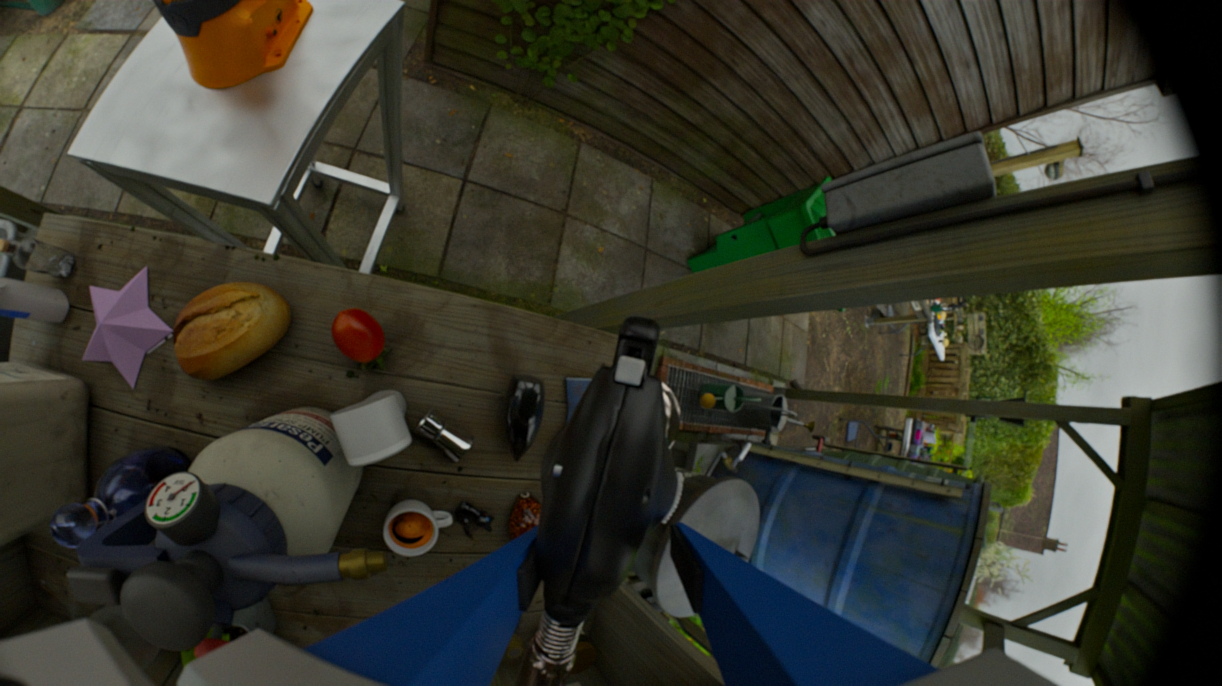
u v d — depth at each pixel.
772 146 1.291
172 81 0.221
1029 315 3.465
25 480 0.107
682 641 0.338
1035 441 3.891
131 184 0.272
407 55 1.107
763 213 1.503
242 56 0.240
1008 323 3.831
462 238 1.245
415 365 0.396
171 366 0.263
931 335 2.762
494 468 0.437
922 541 0.496
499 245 1.309
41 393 0.134
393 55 0.439
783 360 2.194
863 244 0.274
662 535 0.662
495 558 0.064
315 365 0.344
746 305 0.431
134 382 0.237
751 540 0.729
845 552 0.642
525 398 0.388
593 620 0.501
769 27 0.730
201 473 0.157
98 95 0.499
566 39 0.948
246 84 0.274
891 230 0.239
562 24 0.874
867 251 0.270
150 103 0.212
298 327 0.335
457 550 0.413
